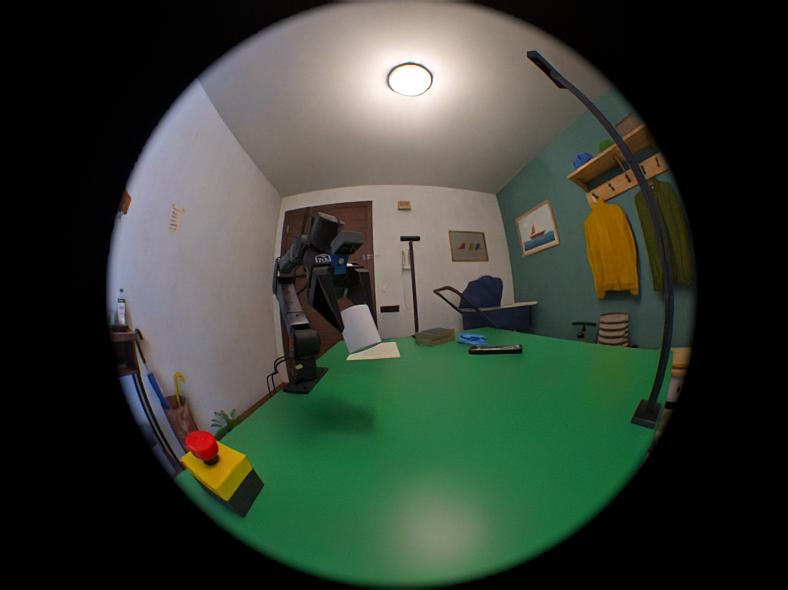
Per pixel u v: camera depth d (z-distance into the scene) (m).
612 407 0.106
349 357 0.697
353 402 0.335
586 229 0.915
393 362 0.618
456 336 0.989
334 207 1.953
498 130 1.082
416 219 2.064
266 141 0.947
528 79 0.415
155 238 0.267
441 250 2.069
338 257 0.308
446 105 0.901
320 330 1.854
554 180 1.170
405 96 0.828
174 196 0.342
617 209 0.546
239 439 0.139
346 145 1.311
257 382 1.258
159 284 0.341
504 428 0.198
